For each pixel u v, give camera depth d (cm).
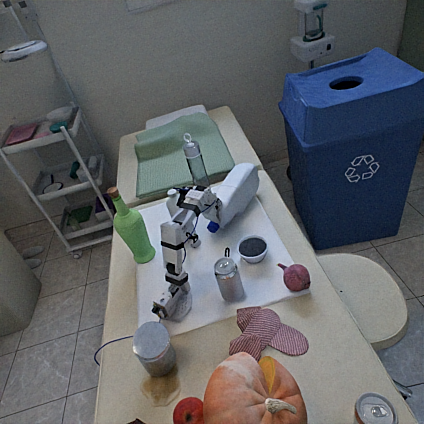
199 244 117.6
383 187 165.5
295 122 158.8
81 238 253.5
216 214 108.6
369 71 158.4
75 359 177.8
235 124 181.1
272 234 113.6
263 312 89.6
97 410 84.7
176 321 96.8
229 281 90.9
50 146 236.2
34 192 214.8
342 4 213.1
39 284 222.5
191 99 231.5
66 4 191.3
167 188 146.4
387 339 99.8
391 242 186.7
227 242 115.7
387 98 138.8
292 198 232.1
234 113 242.2
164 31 205.4
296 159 180.1
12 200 256.5
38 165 243.1
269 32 215.0
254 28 212.3
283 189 241.7
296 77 168.3
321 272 98.6
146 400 82.9
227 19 207.1
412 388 134.8
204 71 222.2
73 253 233.4
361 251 186.5
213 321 94.1
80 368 173.3
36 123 209.4
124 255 123.2
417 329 150.2
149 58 212.7
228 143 167.4
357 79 158.8
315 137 145.8
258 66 225.9
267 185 134.8
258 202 127.8
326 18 216.0
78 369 173.1
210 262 110.6
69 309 204.0
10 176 245.0
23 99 216.2
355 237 186.7
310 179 159.8
